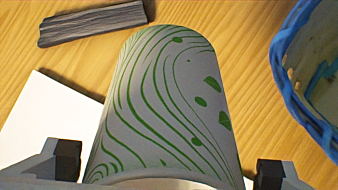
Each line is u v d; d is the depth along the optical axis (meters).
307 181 0.412
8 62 0.465
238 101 0.429
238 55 0.434
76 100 0.442
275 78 0.309
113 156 0.253
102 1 0.458
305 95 0.392
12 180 0.214
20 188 0.210
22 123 0.447
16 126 0.448
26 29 0.467
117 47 0.451
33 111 0.447
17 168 0.236
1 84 0.464
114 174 0.239
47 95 0.447
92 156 0.268
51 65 0.459
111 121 0.275
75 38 0.451
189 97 0.278
